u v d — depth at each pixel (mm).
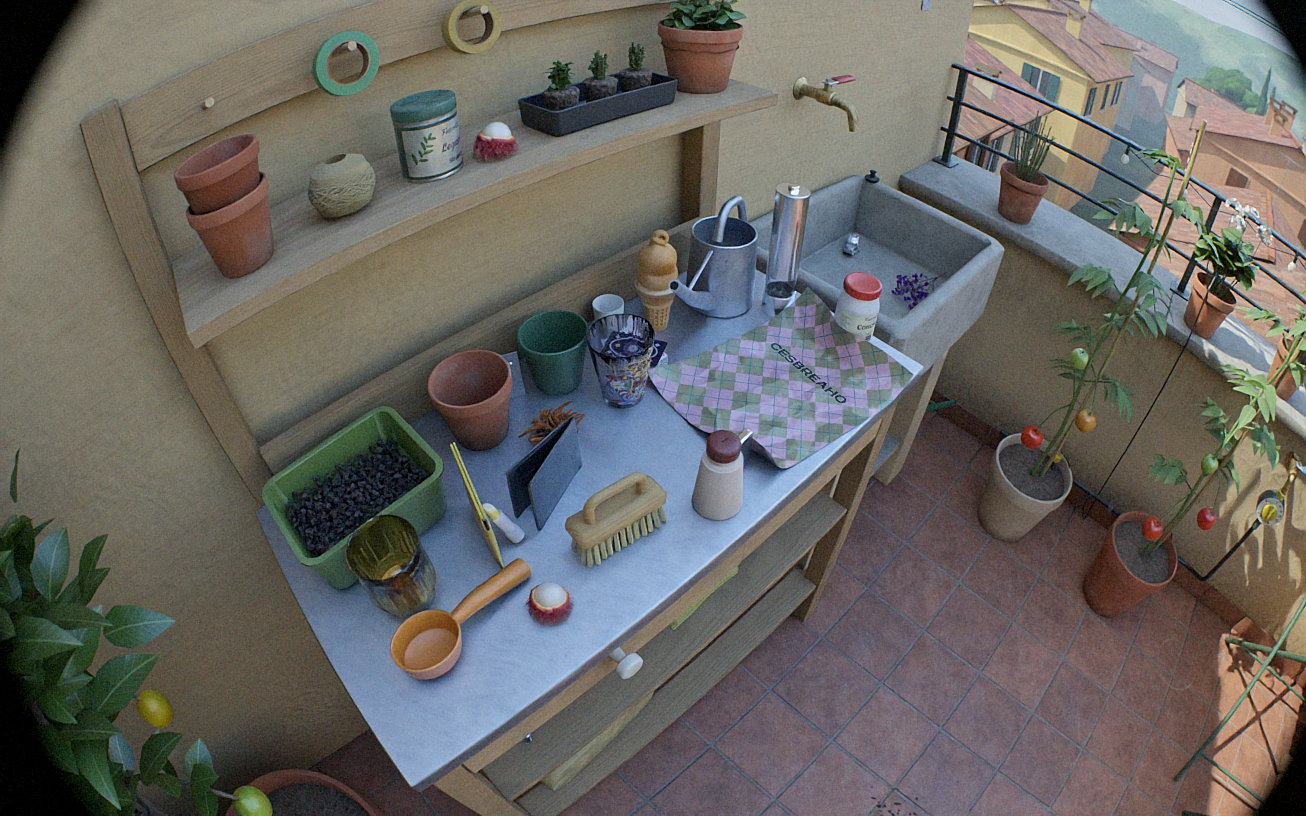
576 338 918
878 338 1085
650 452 840
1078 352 1251
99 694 301
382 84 635
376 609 658
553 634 653
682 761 1295
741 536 754
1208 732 1164
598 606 680
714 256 970
